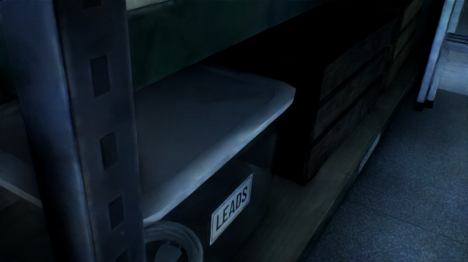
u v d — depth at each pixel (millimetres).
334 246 820
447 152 1157
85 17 164
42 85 174
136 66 201
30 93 181
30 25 162
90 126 183
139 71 203
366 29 1181
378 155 1125
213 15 245
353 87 836
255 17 290
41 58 167
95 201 200
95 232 206
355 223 882
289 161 762
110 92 187
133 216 230
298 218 693
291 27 1210
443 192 993
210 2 238
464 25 1449
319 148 763
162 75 220
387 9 1062
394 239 845
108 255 221
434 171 1070
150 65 209
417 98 1350
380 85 1054
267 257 614
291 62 680
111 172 203
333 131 809
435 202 958
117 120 196
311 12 1083
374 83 1003
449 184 1023
